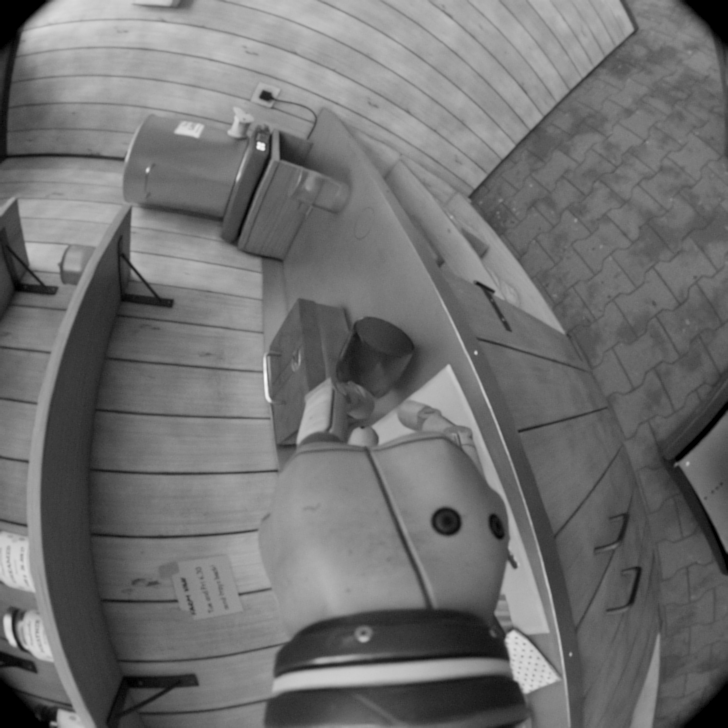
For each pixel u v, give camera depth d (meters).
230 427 0.522
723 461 0.296
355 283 0.480
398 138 0.974
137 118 0.578
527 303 0.950
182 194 0.590
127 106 0.518
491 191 1.205
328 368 0.422
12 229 0.249
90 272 0.302
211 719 0.179
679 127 0.391
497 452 0.246
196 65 0.510
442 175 1.169
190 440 0.464
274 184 0.625
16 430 0.251
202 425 0.492
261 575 0.401
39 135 0.368
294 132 0.865
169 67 0.472
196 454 0.457
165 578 0.311
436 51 0.638
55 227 0.437
